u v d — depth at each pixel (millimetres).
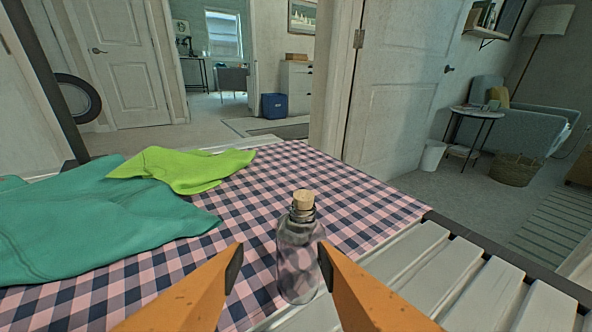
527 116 2010
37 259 191
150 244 223
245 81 4529
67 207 231
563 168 2408
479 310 189
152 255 224
